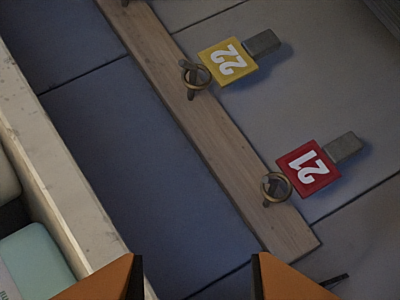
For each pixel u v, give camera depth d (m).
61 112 0.590
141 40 0.613
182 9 0.650
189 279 0.531
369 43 0.649
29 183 0.355
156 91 0.597
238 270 0.539
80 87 0.603
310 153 0.537
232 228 0.553
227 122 0.582
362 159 0.591
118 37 0.622
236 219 0.557
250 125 0.598
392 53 0.646
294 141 0.594
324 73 0.629
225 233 0.551
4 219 0.542
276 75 0.624
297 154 0.536
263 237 0.537
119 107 0.596
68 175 0.322
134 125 0.589
